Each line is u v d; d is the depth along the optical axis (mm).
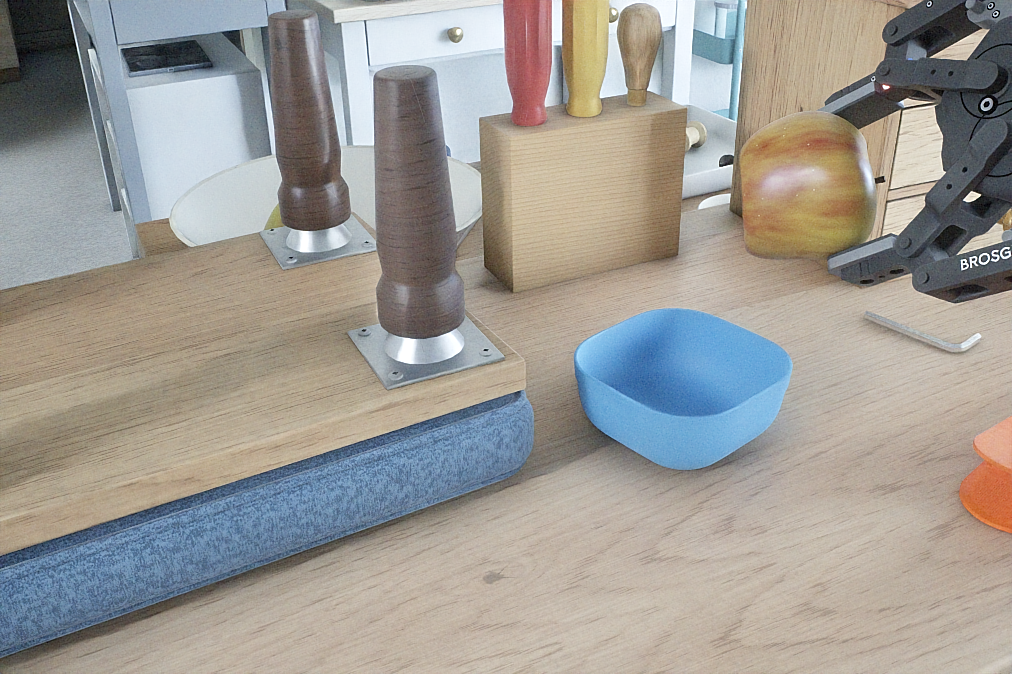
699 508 489
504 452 488
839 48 657
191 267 581
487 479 494
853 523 476
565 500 497
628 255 725
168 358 489
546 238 688
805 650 408
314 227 582
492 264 719
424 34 2104
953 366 598
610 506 492
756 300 679
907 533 468
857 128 488
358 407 447
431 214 443
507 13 629
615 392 498
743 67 758
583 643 415
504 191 669
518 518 486
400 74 424
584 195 685
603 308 674
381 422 453
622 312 668
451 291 466
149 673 405
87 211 3078
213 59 2238
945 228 435
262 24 1993
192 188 877
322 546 471
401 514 476
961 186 404
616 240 714
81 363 487
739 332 553
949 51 625
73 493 397
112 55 1899
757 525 477
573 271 710
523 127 659
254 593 445
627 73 685
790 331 640
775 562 454
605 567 454
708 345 572
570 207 685
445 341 480
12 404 456
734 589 440
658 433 489
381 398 453
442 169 441
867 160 447
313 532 451
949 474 506
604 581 446
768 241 465
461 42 2147
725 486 503
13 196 3214
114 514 406
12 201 3174
